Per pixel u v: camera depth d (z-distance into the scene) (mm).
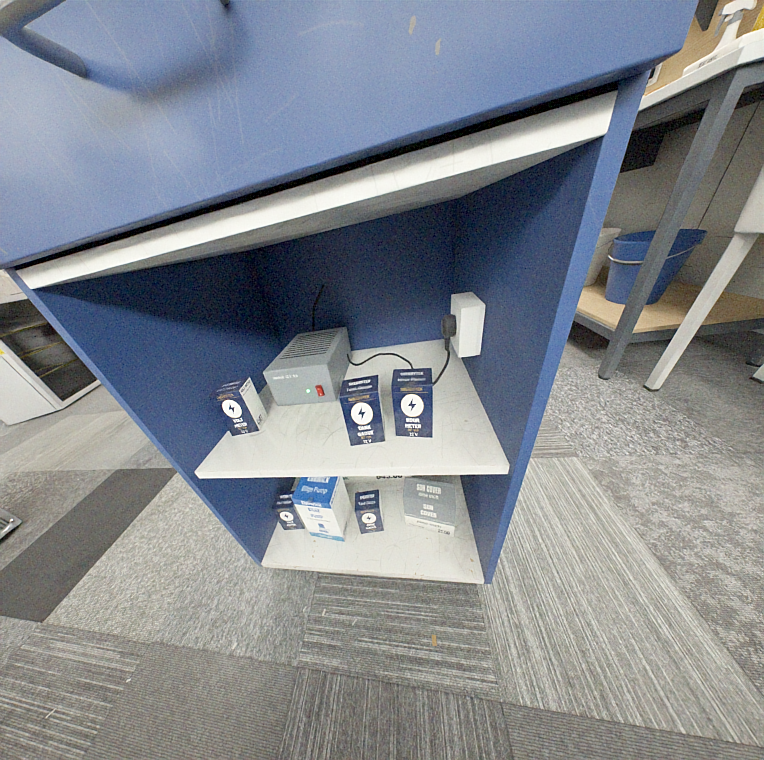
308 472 373
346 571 532
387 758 390
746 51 534
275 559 576
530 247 227
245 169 154
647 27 108
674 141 1166
